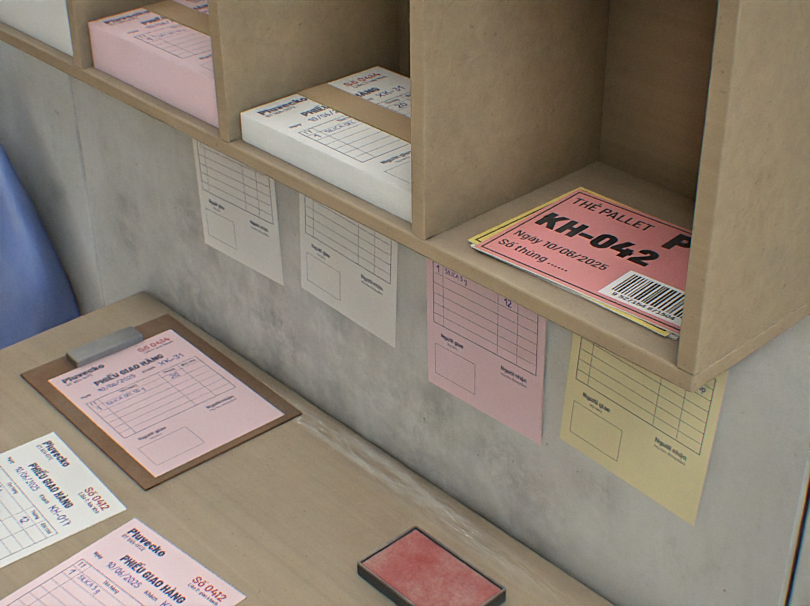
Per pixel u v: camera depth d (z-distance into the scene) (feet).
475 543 3.684
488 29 2.506
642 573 3.363
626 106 2.810
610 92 2.830
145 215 4.714
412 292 3.665
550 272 2.480
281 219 4.038
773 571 3.008
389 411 3.978
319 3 3.061
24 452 4.059
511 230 2.627
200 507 3.831
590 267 2.495
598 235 2.605
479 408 3.616
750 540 3.027
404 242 2.667
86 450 4.071
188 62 3.141
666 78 2.701
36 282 5.149
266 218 4.094
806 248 2.308
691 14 2.595
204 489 3.902
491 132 2.630
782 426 2.828
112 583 3.555
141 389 4.333
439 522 3.763
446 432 3.792
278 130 2.923
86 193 5.026
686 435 3.045
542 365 3.346
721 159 1.989
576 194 2.762
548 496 3.541
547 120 2.741
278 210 4.032
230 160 4.128
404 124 2.939
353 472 3.964
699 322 2.143
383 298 3.772
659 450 3.132
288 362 4.329
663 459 3.133
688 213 2.704
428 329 3.659
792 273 2.308
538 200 2.763
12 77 5.139
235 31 2.923
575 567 3.567
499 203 2.736
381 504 3.834
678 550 3.227
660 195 2.777
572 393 3.295
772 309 2.307
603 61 2.798
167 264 4.725
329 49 3.137
